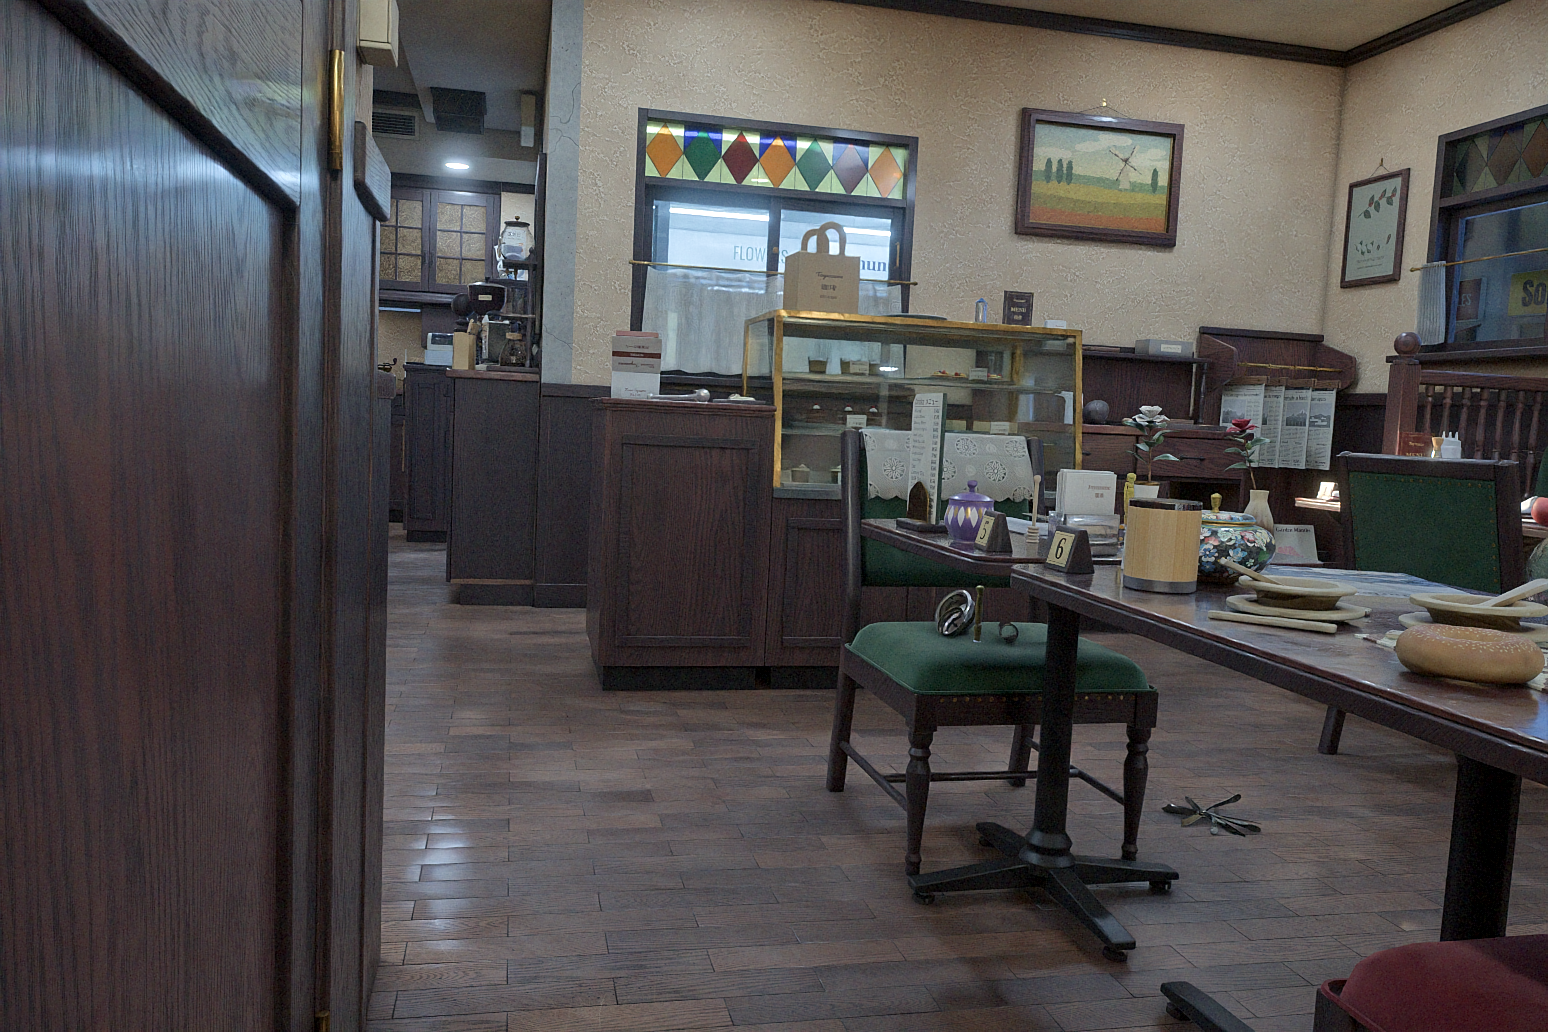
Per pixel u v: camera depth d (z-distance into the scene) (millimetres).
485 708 3116
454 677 3452
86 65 425
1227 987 1728
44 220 392
